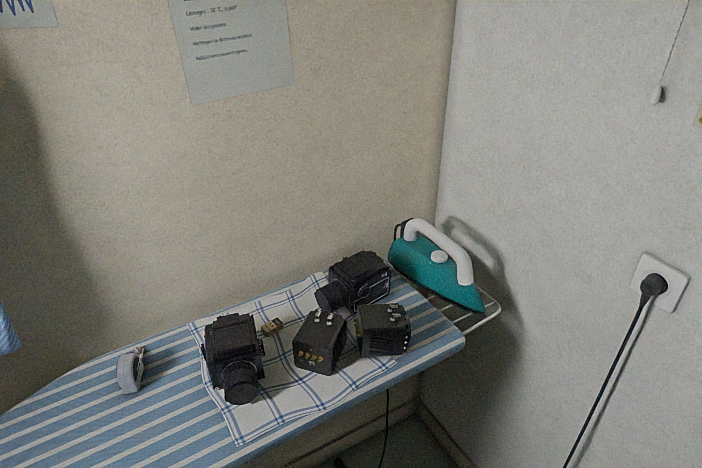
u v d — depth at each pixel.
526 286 1.205
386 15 1.065
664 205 0.850
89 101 0.864
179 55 0.899
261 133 1.053
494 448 1.546
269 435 0.898
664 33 0.773
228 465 0.857
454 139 1.282
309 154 1.138
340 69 1.072
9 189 0.871
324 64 1.048
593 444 1.164
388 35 1.090
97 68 0.846
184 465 0.854
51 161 0.881
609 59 0.860
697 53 0.742
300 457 1.721
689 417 0.927
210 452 0.872
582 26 0.886
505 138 1.124
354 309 1.135
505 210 1.192
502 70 1.075
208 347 0.962
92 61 0.838
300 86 1.045
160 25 0.861
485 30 1.085
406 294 1.203
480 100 1.159
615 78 0.860
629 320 0.977
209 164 1.029
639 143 0.856
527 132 1.063
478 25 1.099
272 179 1.121
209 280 1.171
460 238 1.382
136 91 0.893
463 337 1.090
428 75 1.197
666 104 0.800
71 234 0.960
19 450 0.883
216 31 0.909
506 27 1.033
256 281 1.243
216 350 0.929
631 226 0.914
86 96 0.859
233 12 0.908
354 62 1.081
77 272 1.003
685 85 0.768
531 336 1.242
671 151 0.814
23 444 0.892
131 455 0.871
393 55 1.121
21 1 0.755
